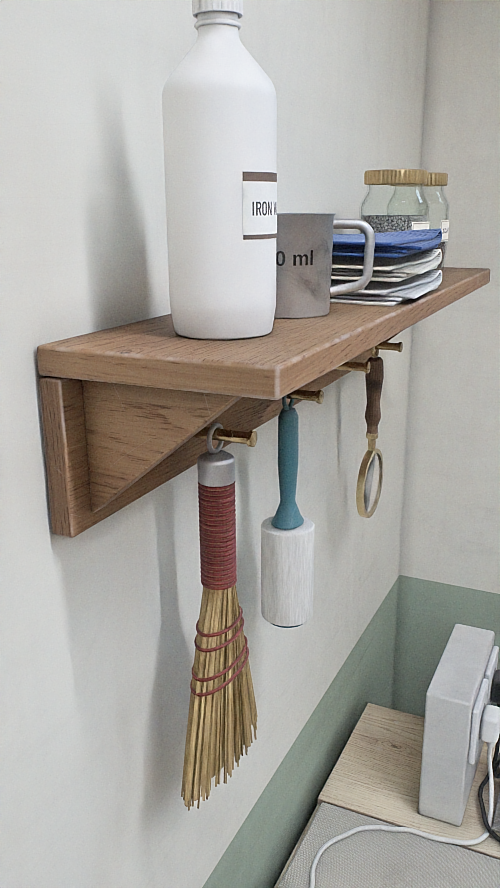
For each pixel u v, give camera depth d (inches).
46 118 18.75
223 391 17.25
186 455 25.47
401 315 25.30
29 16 17.84
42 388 19.46
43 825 22.07
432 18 48.91
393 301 26.38
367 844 40.96
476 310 52.58
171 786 29.10
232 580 25.24
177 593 27.70
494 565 56.94
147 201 23.06
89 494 20.85
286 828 42.33
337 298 27.34
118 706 24.98
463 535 57.34
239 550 32.18
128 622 24.93
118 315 22.41
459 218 51.45
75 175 19.96
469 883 38.57
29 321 19.06
